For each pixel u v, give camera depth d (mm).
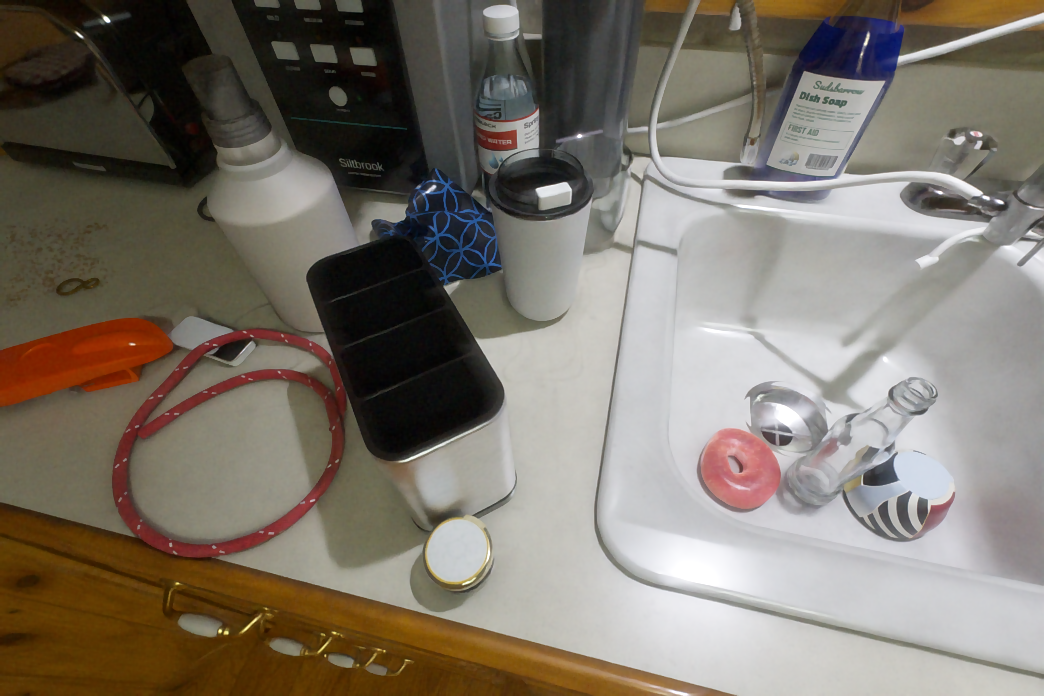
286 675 1069
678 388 622
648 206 559
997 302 518
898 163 585
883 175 457
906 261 553
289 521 350
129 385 437
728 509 527
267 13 446
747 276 617
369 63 459
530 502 361
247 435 402
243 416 414
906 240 535
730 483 517
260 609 441
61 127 587
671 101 587
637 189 600
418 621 315
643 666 297
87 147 605
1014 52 493
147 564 347
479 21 513
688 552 326
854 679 290
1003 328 508
